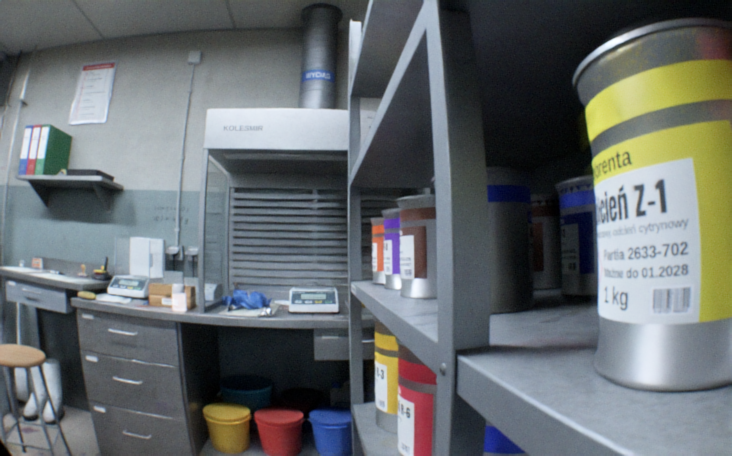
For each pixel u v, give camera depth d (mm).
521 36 358
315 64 2123
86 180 1814
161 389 1349
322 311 1636
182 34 2341
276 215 2114
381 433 845
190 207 2157
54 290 1507
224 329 2057
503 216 442
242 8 2161
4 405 1260
